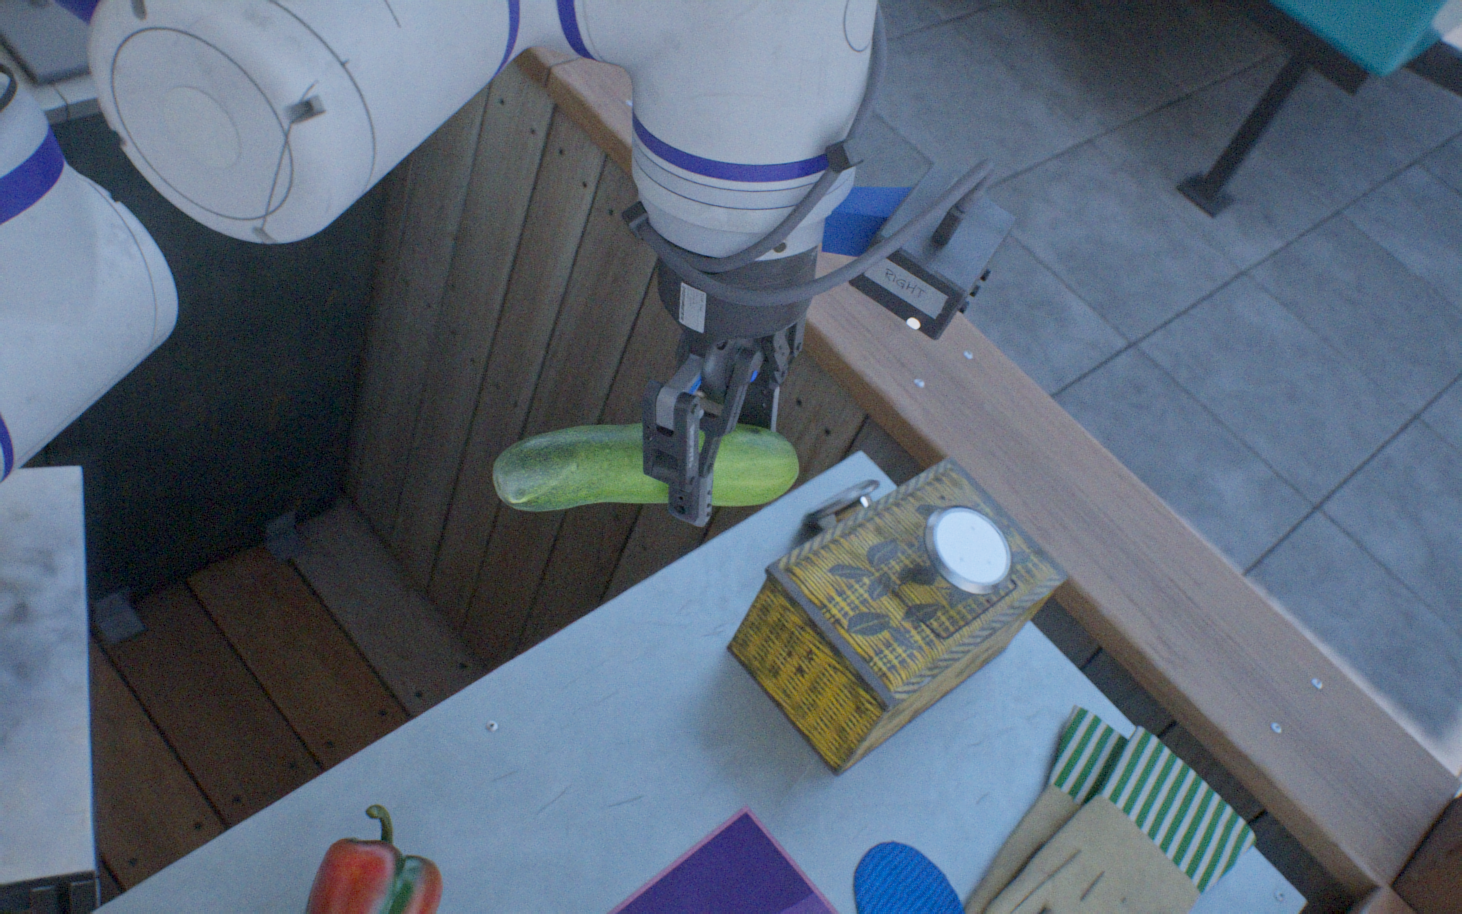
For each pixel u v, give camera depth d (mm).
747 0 538
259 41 446
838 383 1324
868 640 989
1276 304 3383
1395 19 2929
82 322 938
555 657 1035
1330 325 3396
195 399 1786
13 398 896
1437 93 4383
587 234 1543
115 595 1970
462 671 2113
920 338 1352
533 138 1544
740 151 581
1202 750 1208
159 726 1928
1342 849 1119
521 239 1643
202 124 474
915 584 1032
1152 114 3774
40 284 905
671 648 1070
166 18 451
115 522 1856
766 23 544
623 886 940
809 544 1034
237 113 465
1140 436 2924
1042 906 990
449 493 1992
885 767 1060
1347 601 2796
